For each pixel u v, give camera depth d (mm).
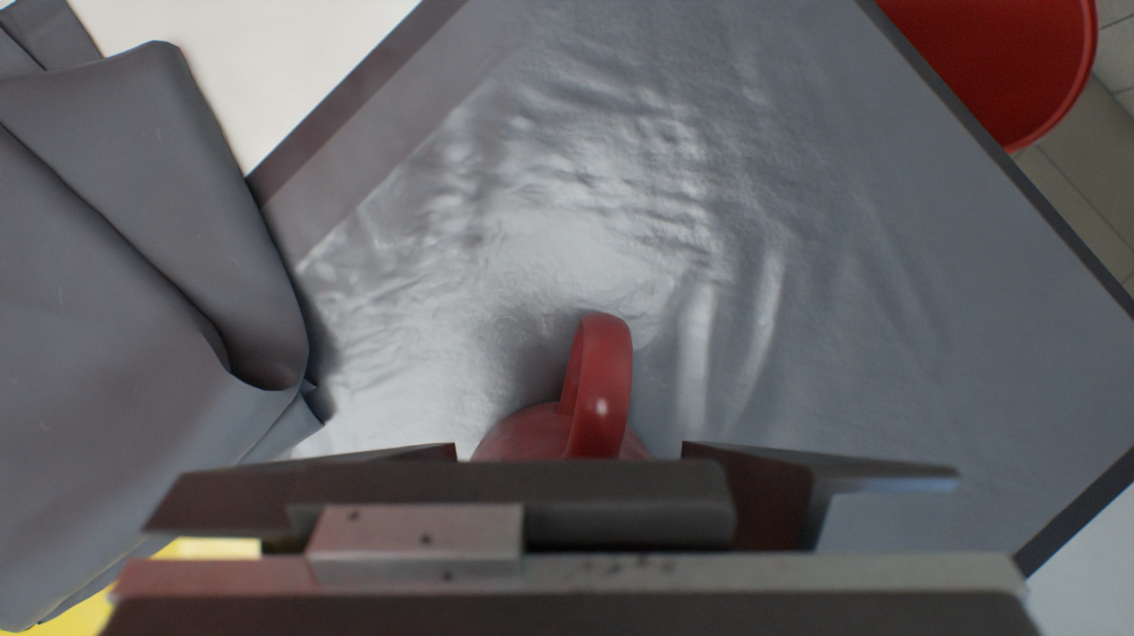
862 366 252
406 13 236
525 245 244
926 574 68
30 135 224
